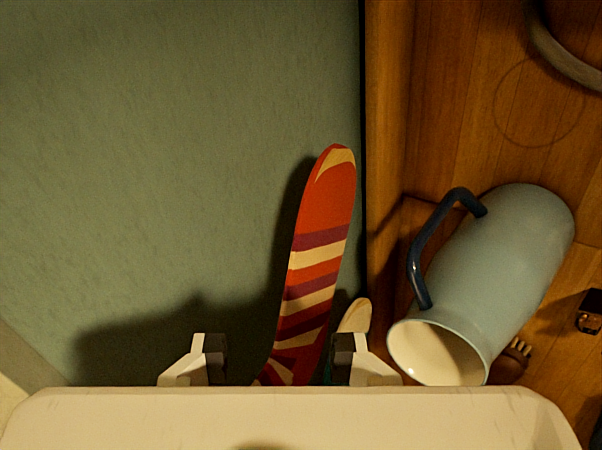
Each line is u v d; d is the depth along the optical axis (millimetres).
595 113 379
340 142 439
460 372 492
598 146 396
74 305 290
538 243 429
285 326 377
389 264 622
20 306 262
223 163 334
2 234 237
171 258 337
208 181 330
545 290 446
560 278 518
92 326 309
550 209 439
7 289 252
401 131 474
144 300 335
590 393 630
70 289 283
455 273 431
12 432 166
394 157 489
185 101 285
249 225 389
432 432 160
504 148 442
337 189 340
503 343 437
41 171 237
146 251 315
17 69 209
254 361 503
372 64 391
